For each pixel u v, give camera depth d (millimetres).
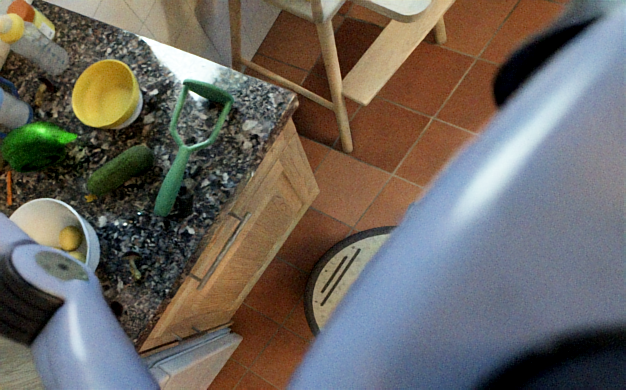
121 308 680
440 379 103
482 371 100
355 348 115
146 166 643
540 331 95
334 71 1011
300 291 1473
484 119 1237
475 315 100
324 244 1435
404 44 1030
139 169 641
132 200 683
